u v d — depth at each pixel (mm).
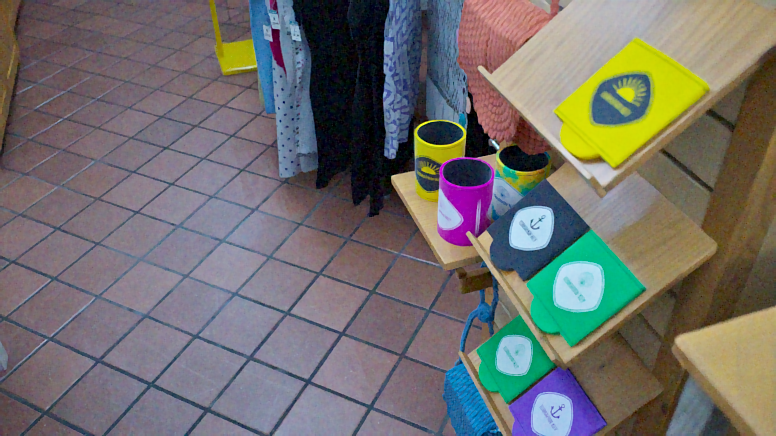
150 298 2251
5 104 3090
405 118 2345
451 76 2216
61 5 4327
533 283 817
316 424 1858
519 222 875
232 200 2666
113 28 4021
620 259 772
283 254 2409
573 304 768
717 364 463
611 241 791
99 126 3137
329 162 2450
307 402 1915
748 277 740
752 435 430
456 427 1461
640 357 901
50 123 3165
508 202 984
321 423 1860
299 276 2319
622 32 680
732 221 685
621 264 752
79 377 2002
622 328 928
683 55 619
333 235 2488
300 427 1851
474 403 1353
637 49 640
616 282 747
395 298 2229
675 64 602
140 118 3183
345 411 1888
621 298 736
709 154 698
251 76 3496
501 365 1010
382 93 2213
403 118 2494
